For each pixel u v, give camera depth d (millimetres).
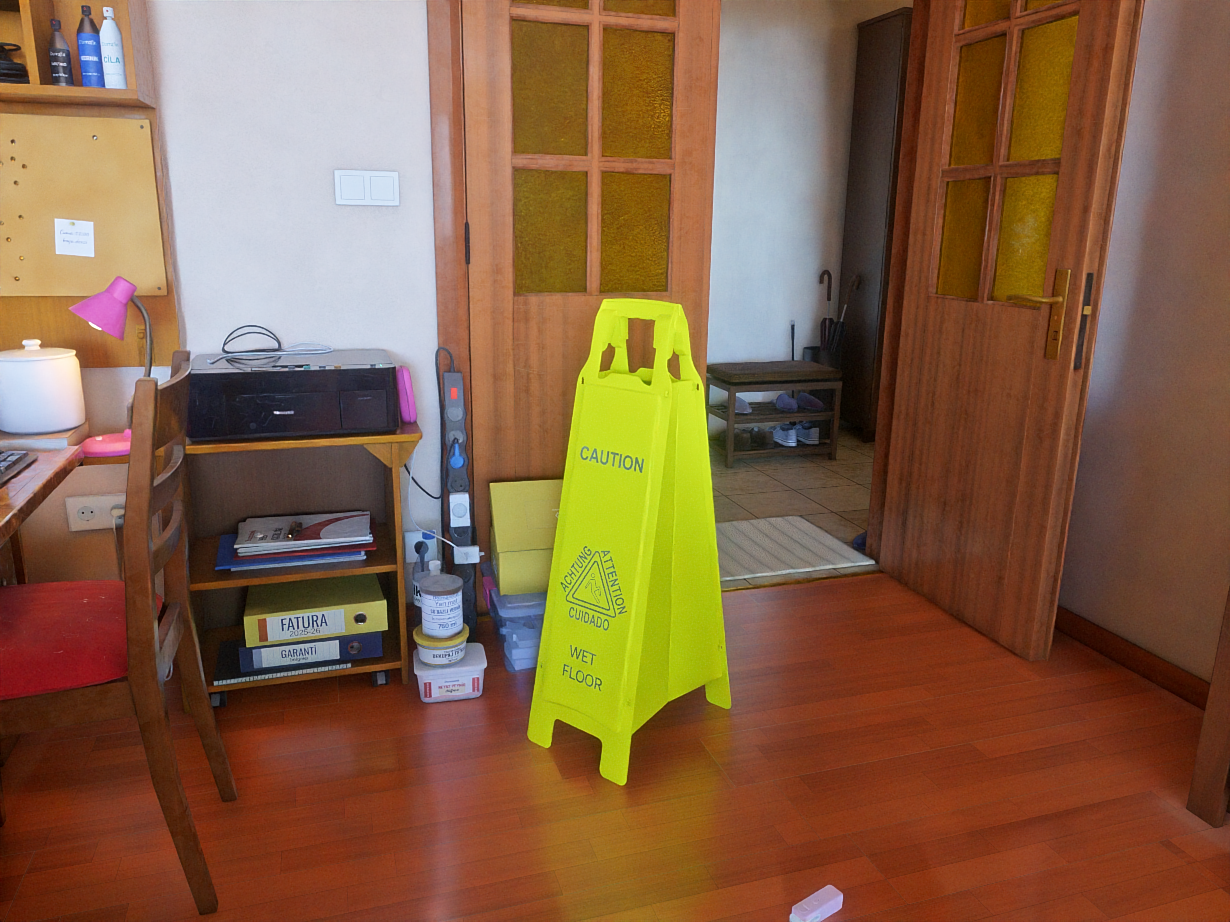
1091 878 1599
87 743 1959
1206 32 2068
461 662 2152
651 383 1932
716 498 3806
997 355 2425
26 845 1638
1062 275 2188
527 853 1640
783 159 4697
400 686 2222
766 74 4560
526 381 2498
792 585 2892
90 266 2044
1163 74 2178
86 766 1877
